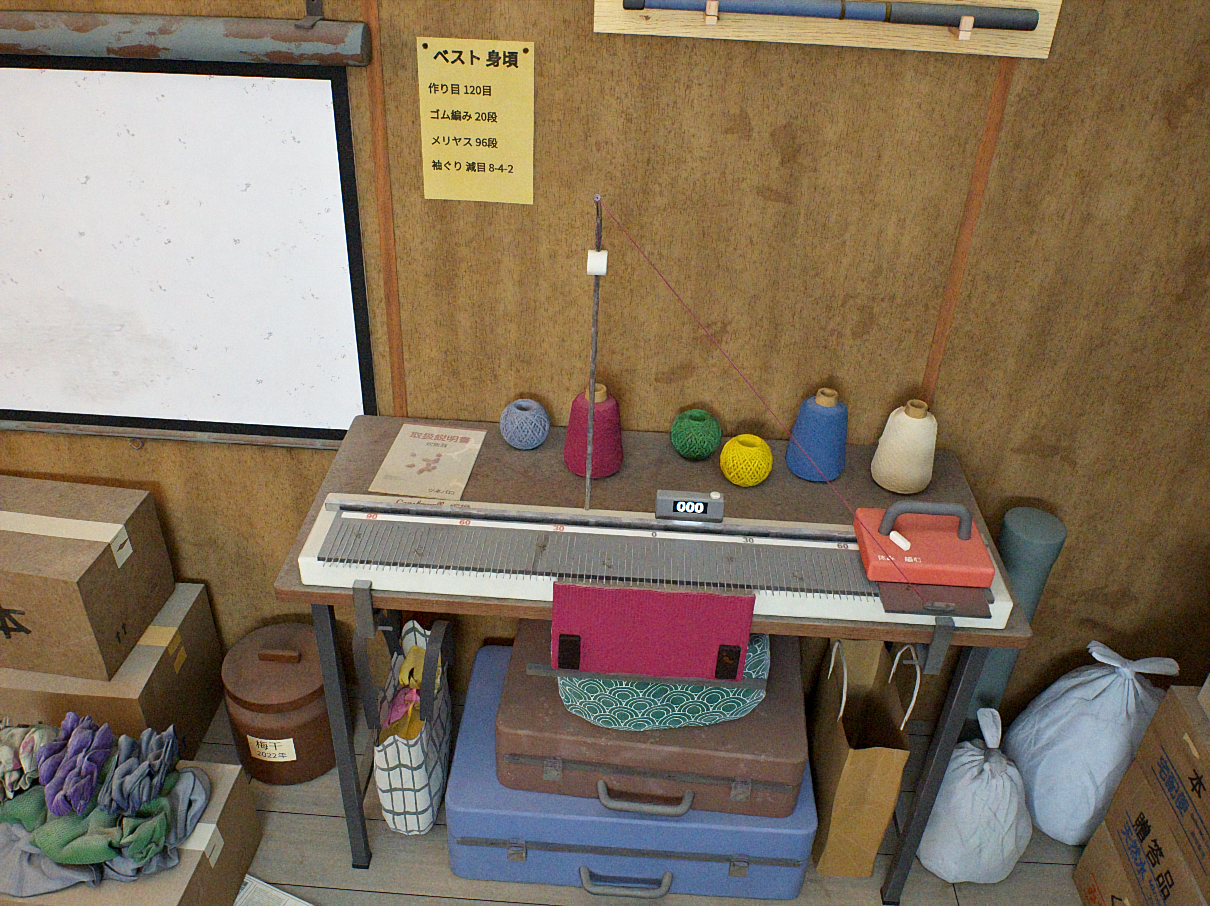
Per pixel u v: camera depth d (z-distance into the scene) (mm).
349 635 2107
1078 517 1844
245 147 1535
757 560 1400
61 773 1503
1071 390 1700
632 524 1451
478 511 1456
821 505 1613
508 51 1444
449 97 1484
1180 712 1538
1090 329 1636
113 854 1493
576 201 1565
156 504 1942
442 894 1781
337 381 1757
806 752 1639
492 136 1513
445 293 1663
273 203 1583
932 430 1587
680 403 1755
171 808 1572
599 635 1386
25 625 1710
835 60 1429
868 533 1389
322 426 1811
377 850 1850
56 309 1707
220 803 1677
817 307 1642
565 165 1535
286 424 1812
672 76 1454
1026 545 1680
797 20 1388
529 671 1427
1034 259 1576
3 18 1403
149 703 1783
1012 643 1384
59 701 1755
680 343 1691
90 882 1525
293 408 1793
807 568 1390
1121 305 1610
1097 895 1745
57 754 1528
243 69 1470
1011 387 1703
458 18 1425
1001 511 1845
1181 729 1530
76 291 1686
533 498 1600
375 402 1776
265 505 1929
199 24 1396
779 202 1549
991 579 1341
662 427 1784
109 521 1768
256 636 1970
